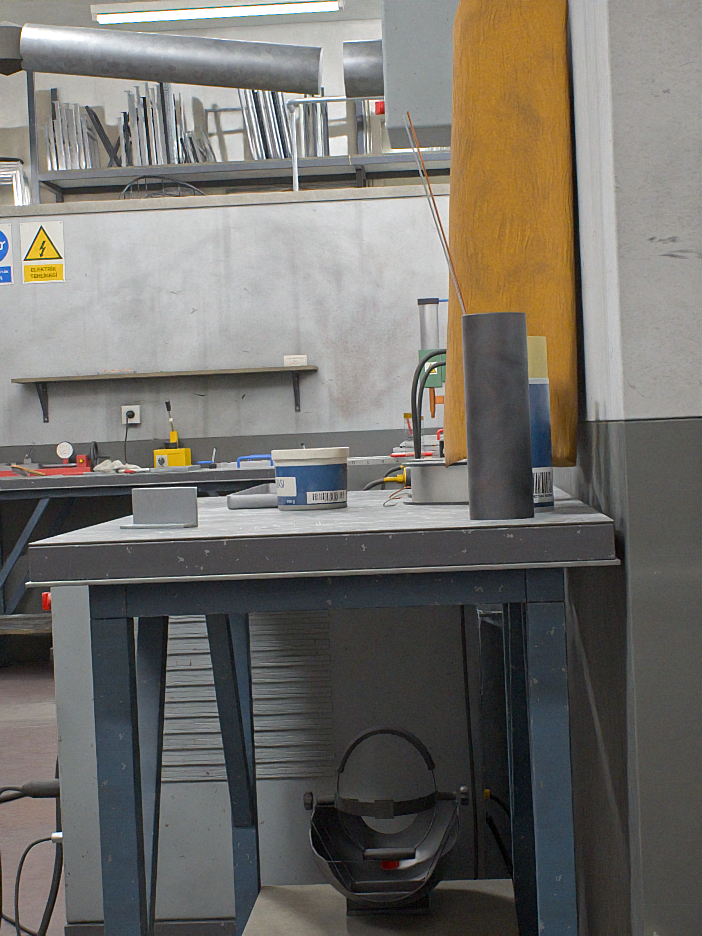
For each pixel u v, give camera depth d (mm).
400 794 3161
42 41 4481
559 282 2263
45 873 4221
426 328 7598
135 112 12970
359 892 2877
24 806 5014
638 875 1833
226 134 13728
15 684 7581
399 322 8201
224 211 8233
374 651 3157
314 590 1894
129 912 1914
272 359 8238
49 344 8293
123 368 8277
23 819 4840
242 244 8232
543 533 1830
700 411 1798
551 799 1886
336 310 8216
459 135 2321
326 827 2933
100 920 3197
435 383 7590
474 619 3147
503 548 1832
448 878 3160
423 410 8205
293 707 3165
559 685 1883
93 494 7592
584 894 2726
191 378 8261
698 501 1800
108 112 13774
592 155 2028
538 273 2283
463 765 3154
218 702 2832
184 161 13035
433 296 8190
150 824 2043
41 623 7883
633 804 1856
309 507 2368
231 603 1900
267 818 3175
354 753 3164
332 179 13632
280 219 8219
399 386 8209
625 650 1874
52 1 12674
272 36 13690
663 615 1805
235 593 1899
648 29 1791
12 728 6405
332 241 8209
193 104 13736
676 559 1803
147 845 2031
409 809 2826
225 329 8246
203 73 4472
